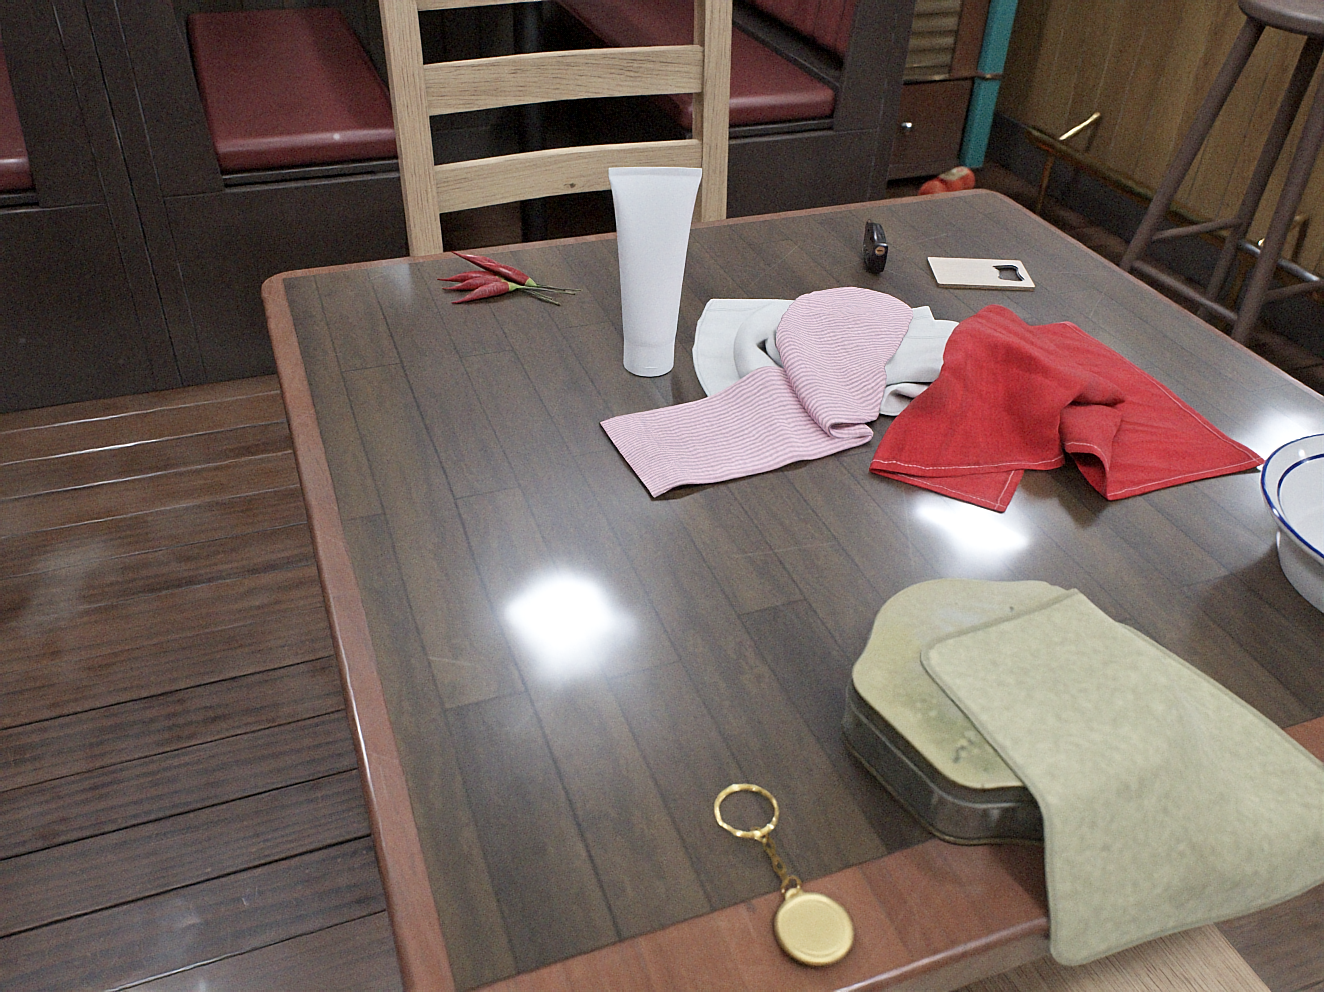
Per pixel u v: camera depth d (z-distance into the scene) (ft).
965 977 1.602
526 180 4.414
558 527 2.281
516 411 2.626
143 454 6.646
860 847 1.688
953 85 10.050
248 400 7.158
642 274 2.621
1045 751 1.671
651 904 1.598
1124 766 1.648
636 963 1.529
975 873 1.663
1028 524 2.346
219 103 7.116
